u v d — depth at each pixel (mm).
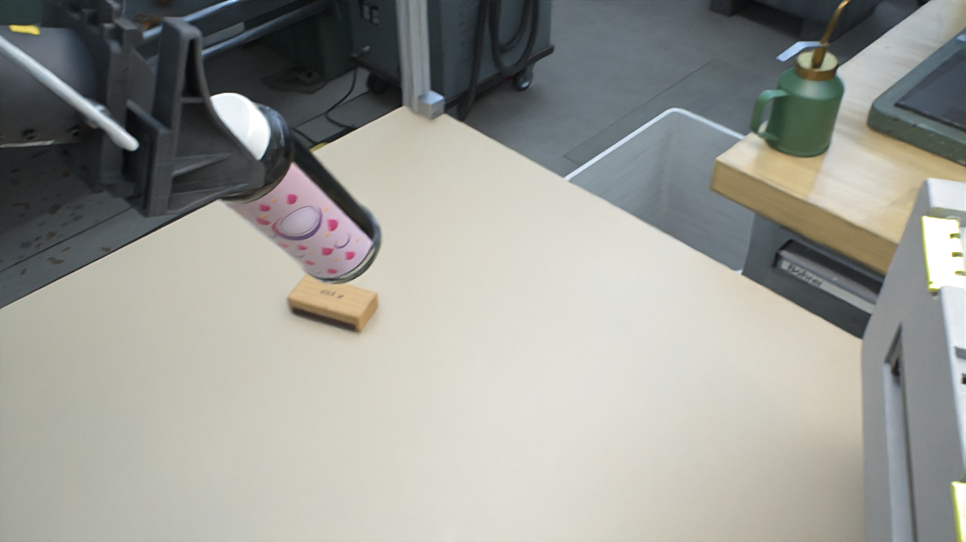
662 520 841
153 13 2590
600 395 951
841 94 1072
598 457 893
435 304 1052
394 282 1079
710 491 864
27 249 2309
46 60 447
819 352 995
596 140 2661
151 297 1062
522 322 1030
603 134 2683
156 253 1119
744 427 920
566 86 2883
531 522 840
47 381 968
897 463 633
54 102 450
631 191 1964
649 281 1079
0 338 1015
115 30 452
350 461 890
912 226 690
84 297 1062
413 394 952
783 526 837
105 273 1093
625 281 1079
